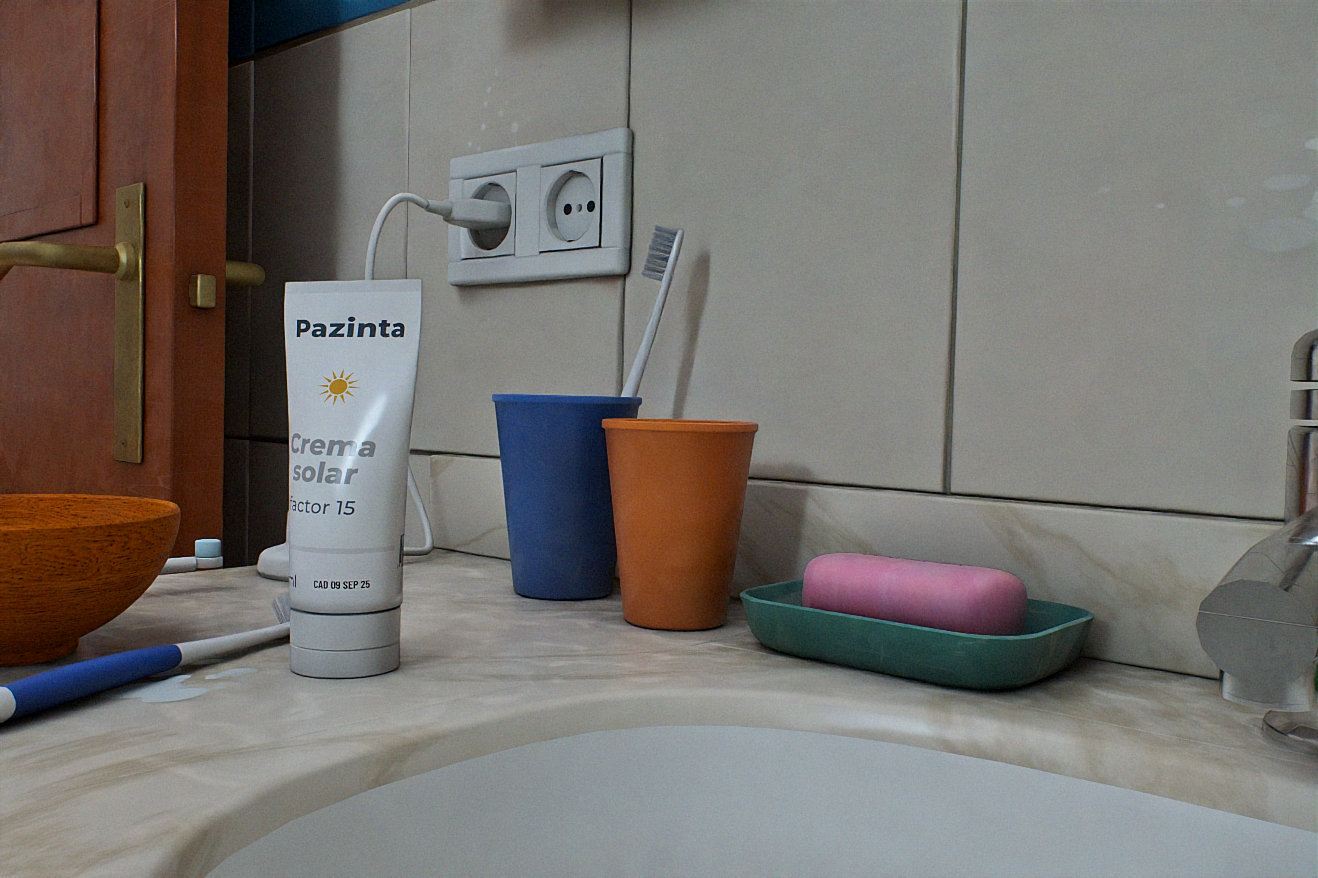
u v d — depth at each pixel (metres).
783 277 0.580
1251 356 0.438
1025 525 0.478
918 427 0.531
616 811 0.387
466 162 0.725
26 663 0.409
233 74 0.934
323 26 0.848
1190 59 0.451
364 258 0.817
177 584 0.583
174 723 0.344
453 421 0.753
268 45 0.898
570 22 0.678
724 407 0.605
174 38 0.706
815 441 0.568
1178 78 0.455
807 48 0.569
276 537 0.898
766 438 0.588
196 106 0.717
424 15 0.769
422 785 0.340
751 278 0.593
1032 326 0.495
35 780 0.292
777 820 0.392
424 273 0.772
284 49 0.888
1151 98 0.461
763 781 0.394
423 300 0.773
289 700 0.372
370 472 0.400
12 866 0.240
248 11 0.917
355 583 0.400
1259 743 0.351
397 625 0.417
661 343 0.634
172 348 0.713
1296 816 0.313
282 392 0.890
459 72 0.746
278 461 0.895
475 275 0.720
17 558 0.375
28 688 0.339
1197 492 0.451
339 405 0.408
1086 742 0.352
